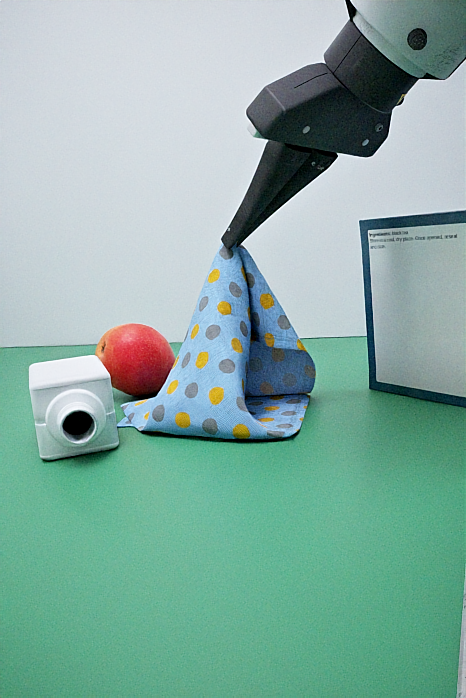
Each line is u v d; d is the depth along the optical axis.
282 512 0.357
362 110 0.463
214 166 0.882
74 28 0.914
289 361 0.574
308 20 0.803
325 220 0.844
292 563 0.302
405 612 0.257
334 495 0.372
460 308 0.496
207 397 0.488
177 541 0.335
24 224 1.009
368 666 0.228
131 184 0.931
